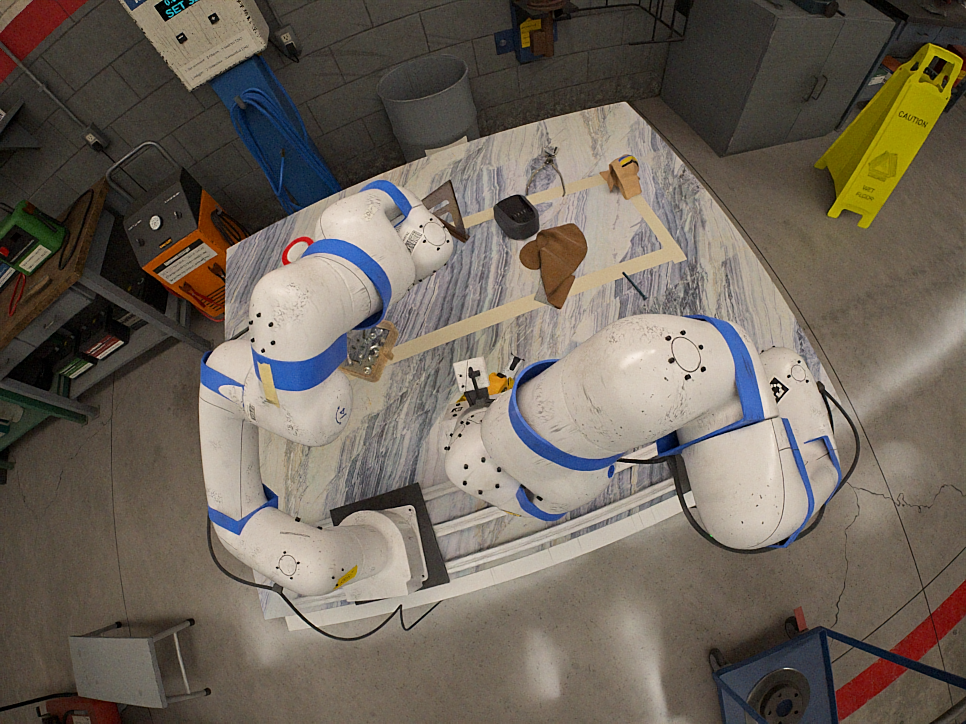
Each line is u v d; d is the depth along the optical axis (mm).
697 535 1218
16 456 1863
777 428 220
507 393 325
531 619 1209
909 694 791
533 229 790
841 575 1049
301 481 705
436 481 672
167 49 770
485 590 1266
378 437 714
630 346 206
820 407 331
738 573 1143
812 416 328
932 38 1058
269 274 273
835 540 1100
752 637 1049
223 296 1608
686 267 741
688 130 1857
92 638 1055
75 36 726
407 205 433
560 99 1876
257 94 1047
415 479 678
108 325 1530
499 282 786
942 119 1714
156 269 1288
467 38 1422
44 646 1329
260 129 1196
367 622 1271
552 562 602
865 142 1221
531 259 792
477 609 1246
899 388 1226
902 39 1084
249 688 1206
